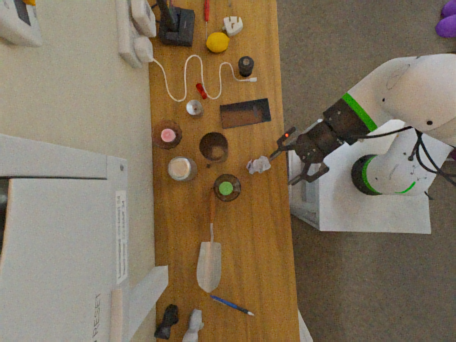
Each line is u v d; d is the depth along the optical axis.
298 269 1.646
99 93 0.512
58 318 0.231
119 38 0.611
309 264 1.649
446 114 0.390
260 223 0.779
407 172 0.734
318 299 1.633
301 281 1.641
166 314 0.710
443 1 1.776
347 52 1.754
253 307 0.761
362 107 0.527
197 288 0.765
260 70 0.815
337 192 0.976
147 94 0.793
